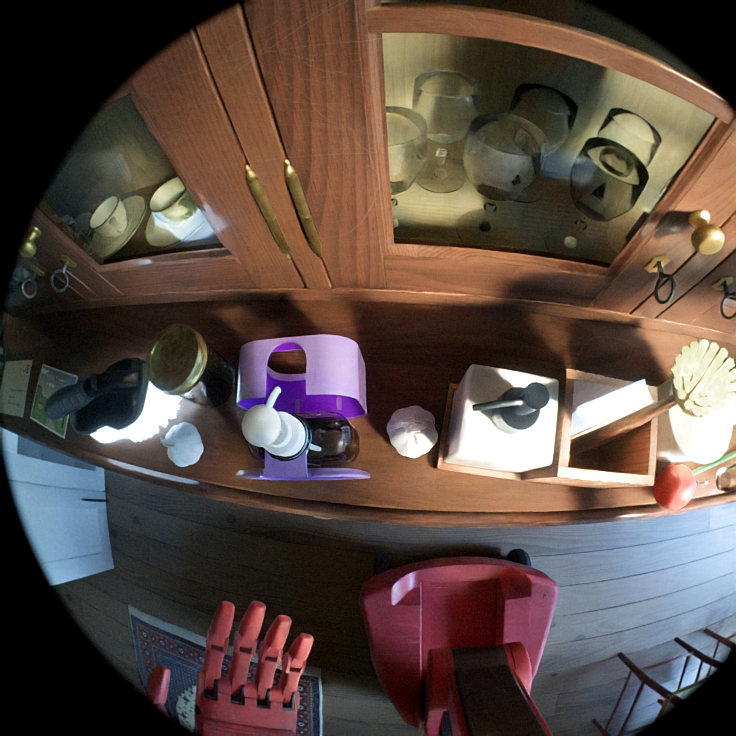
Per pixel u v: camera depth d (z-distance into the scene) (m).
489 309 0.436
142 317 0.433
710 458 0.307
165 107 0.149
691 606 1.112
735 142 0.133
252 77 0.145
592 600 1.159
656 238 0.260
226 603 0.181
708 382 0.216
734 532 1.200
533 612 0.830
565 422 0.285
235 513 1.247
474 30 0.121
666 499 0.340
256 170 0.226
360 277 0.381
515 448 0.281
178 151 0.192
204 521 1.231
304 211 0.271
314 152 0.214
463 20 0.115
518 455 0.280
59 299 0.394
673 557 1.191
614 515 0.369
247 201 0.259
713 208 0.202
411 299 0.424
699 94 0.115
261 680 0.181
